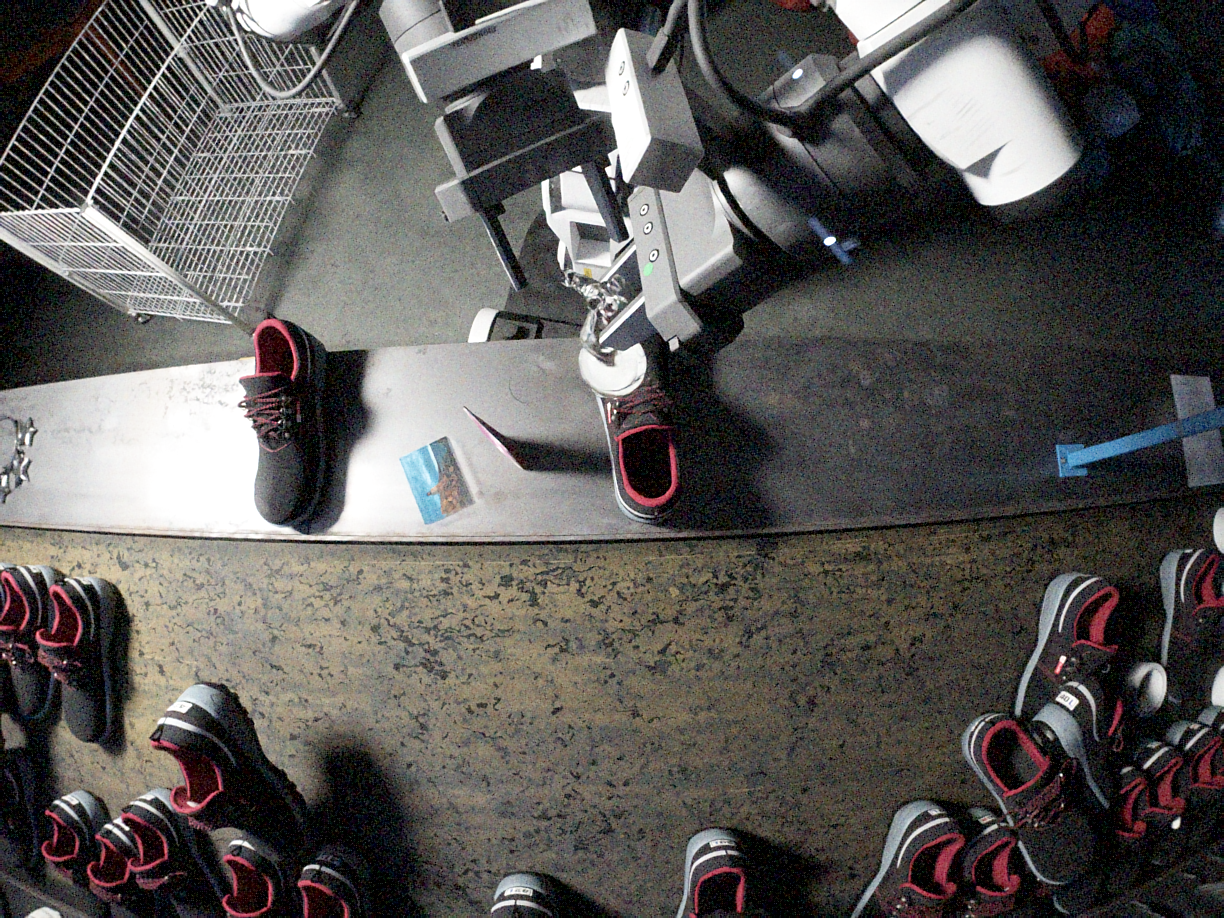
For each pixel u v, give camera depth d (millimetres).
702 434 837
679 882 712
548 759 748
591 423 838
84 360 1637
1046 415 851
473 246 1708
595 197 379
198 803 534
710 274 284
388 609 785
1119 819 645
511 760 747
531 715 760
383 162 1774
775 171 239
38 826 657
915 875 683
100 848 649
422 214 1731
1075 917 671
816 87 214
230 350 1643
